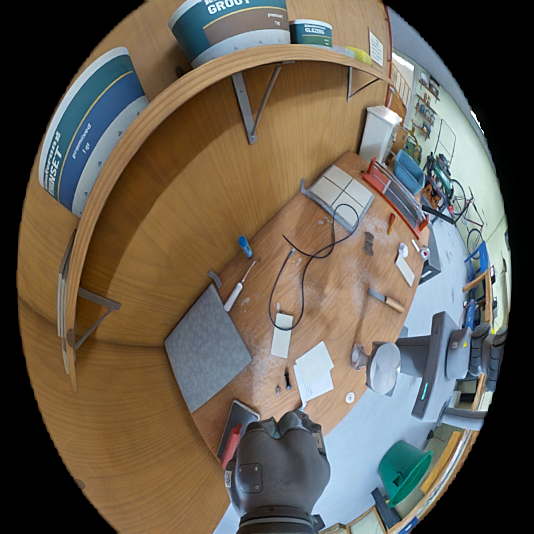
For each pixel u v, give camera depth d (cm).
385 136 35.2
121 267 20.5
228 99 16.7
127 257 20.9
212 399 37.9
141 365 33.8
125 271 21.8
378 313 33.6
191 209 27.8
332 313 37.6
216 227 36.6
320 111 29.4
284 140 31.5
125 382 23.4
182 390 39.6
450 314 55.3
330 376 32.8
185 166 20.8
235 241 46.1
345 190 45.6
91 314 15.7
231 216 38.0
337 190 46.4
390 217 39.1
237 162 28.1
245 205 39.0
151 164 15.6
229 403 36.6
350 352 33.2
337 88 23.8
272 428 13.4
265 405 34.5
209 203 30.3
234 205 36.2
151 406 27.7
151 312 35.2
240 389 37.4
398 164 45.1
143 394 27.7
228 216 37.2
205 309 46.3
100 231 12.7
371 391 80.0
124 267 21.2
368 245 39.6
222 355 40.4
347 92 26.0
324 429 28.3
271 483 5.4
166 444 22.7
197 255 37.7
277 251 47.2
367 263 38.5
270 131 27.2
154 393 32.2
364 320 34.4
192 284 43.3
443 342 14.0
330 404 30.4
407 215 36.3
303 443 8.2
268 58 5.5
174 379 45.3
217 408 36.7
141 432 18.0
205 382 39.0
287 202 52.3
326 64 15.7
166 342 46.5
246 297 45.2
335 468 63.8
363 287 37.0
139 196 17.0
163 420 28.3
